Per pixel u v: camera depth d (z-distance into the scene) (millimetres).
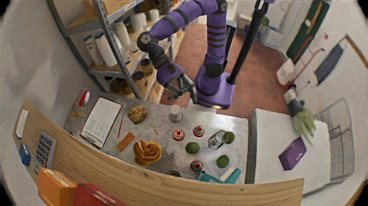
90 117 673
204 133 638
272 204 153
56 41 452
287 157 511
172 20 349
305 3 1174
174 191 184
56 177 129
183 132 623
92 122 657
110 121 667
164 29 357
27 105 253
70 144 210
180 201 174
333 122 809
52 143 191
